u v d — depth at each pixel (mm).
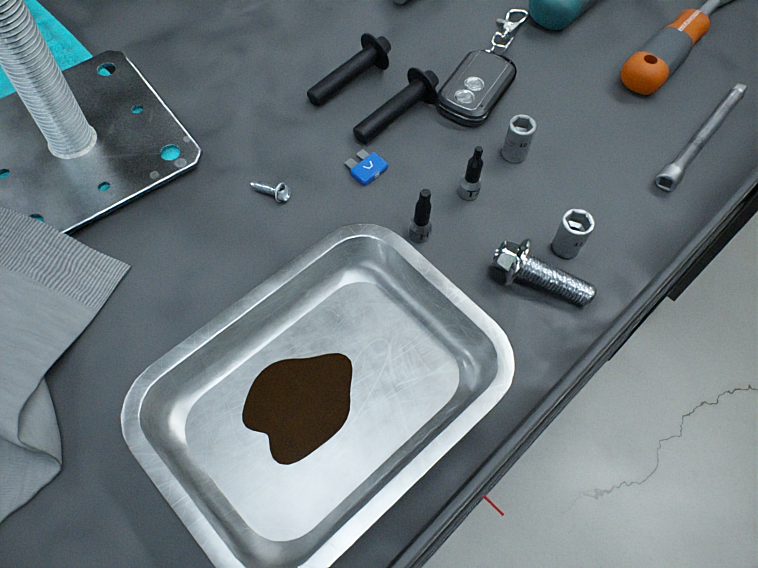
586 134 390
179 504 253
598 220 359
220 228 352
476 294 335
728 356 1252
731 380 1228
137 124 377
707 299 1312
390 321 316
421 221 335
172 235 349
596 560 1069
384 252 319
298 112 394
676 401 1205
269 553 262
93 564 270
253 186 362
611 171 376
